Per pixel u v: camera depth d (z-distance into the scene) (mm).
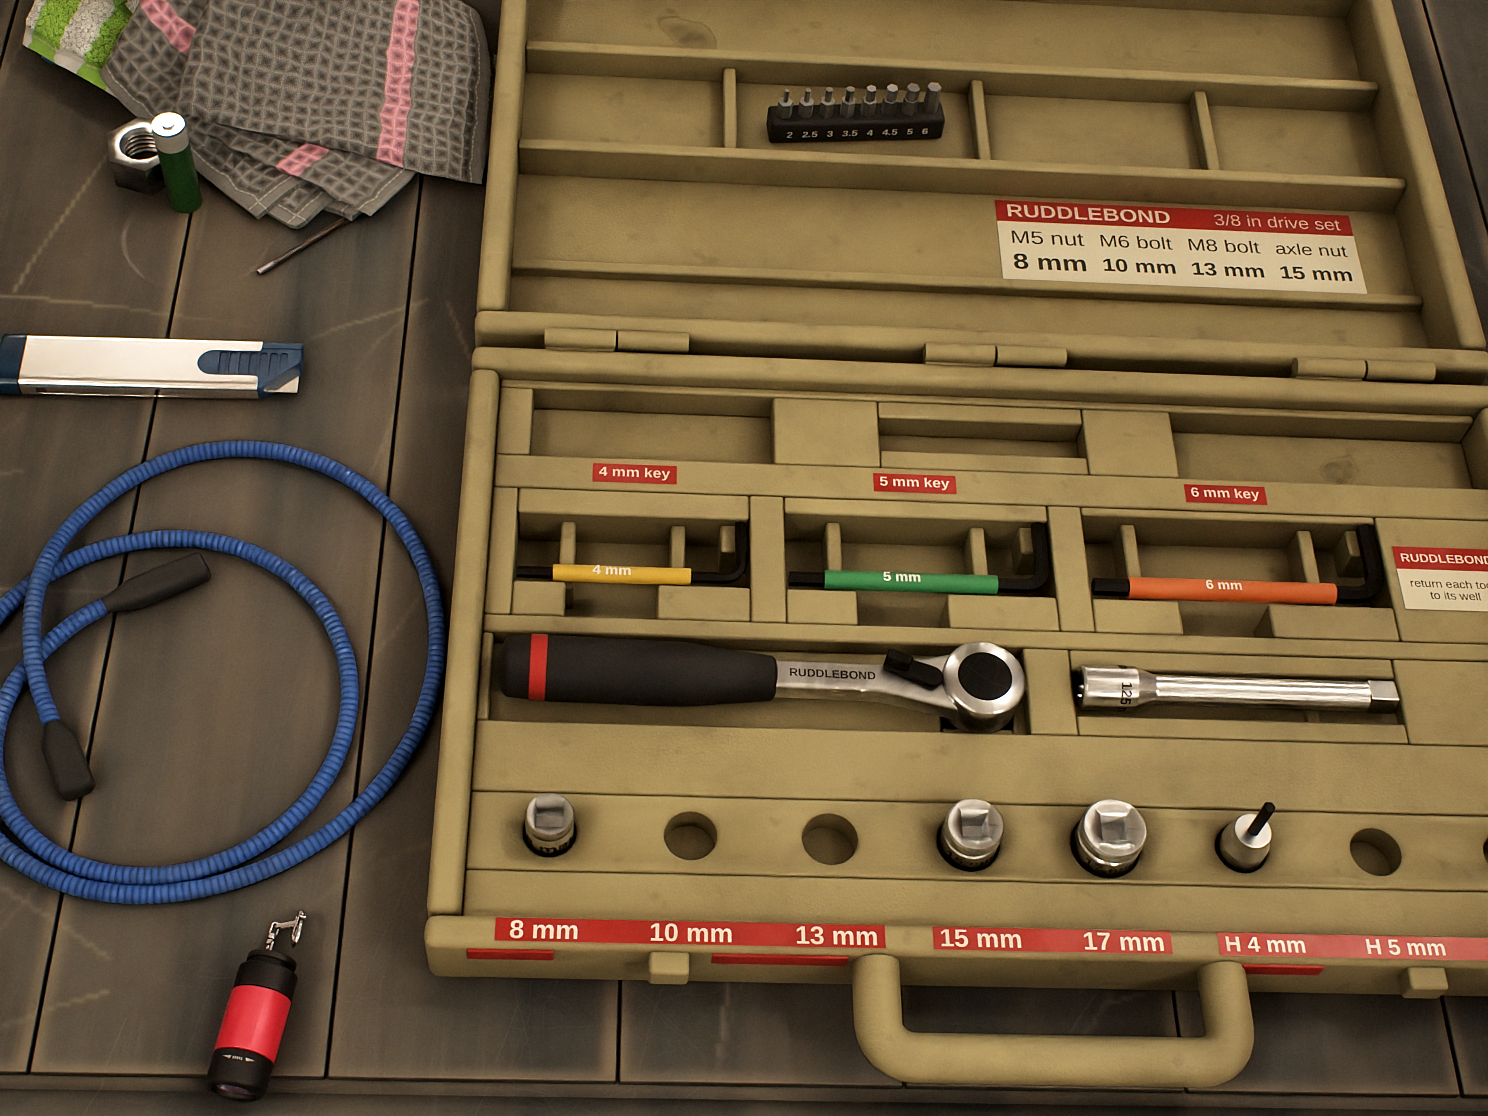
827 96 924
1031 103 967
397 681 777
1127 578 792
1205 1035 690
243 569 800
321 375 856
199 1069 689
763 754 738
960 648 757
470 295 886
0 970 703
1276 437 854
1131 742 752
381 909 726
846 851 734
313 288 881
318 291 881
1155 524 815
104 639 778
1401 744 761
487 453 794
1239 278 913
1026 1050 676
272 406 845
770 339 837
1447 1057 725
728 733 741
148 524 808
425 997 709
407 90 920
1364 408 846
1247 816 722
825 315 884
